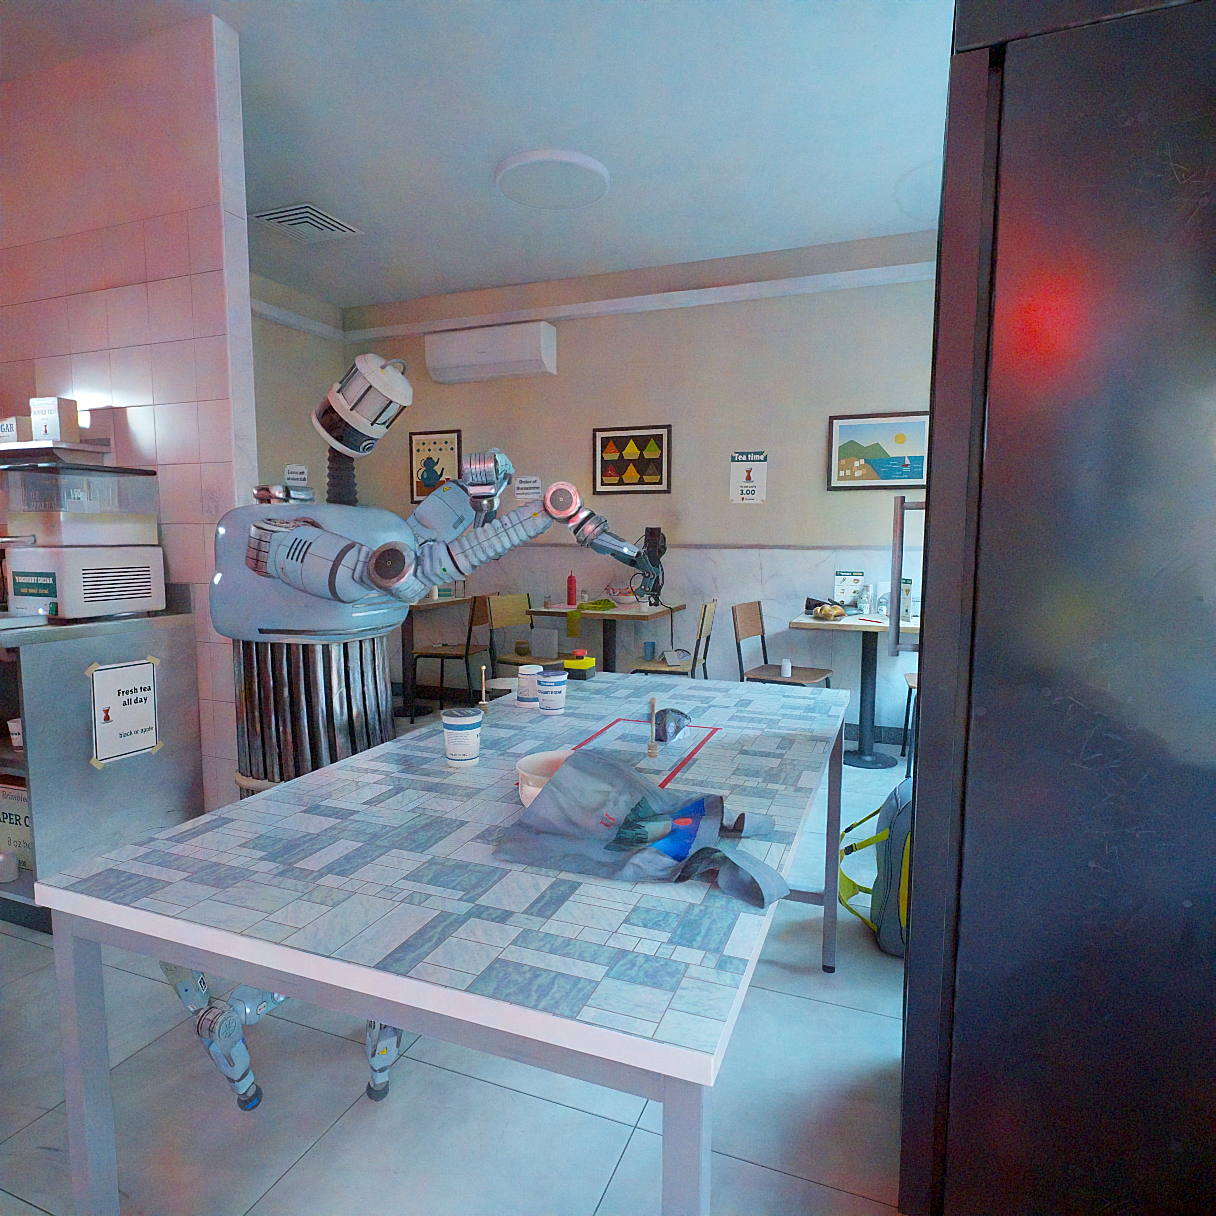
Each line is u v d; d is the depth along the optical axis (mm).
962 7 1007
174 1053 1722
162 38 2412
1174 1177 1046
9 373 2836
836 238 4088
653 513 4673
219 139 2372
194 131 2400
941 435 1066
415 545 1796
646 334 4582
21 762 2232
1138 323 969
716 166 3292
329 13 2331
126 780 2391
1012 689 1063
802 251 4210
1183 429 963
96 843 2310
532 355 4648
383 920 801
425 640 5385
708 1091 629
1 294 2810
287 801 1156
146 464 2618
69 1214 1315
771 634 4476
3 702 2497
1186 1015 1023
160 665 2484
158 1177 1391
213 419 2486
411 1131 1499
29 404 2811
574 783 1051
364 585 1395
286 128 2993
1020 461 1033
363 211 3761
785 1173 1406
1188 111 930
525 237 4086
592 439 4774
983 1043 1122
